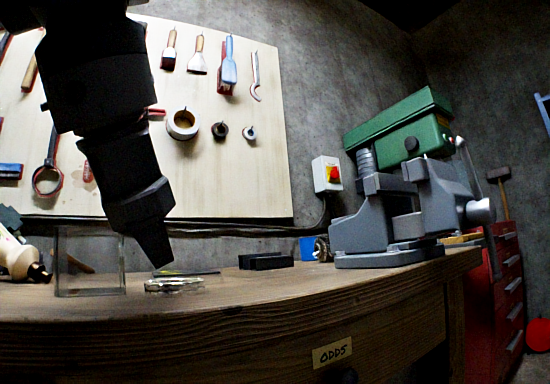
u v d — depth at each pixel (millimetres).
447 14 1874
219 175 892
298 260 1003
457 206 303
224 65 925
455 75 1903
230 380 217
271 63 1133
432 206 328
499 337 890
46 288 254
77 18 117
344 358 289
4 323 107
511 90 1491
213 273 560
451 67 1928
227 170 911
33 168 572
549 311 1211
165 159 804
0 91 526
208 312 187
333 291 251
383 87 1639
